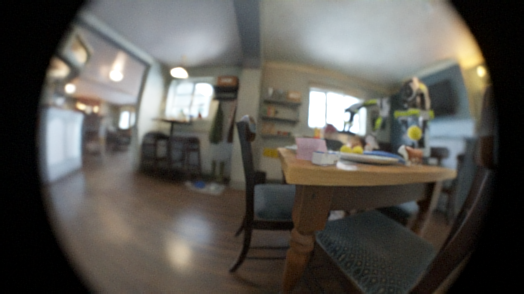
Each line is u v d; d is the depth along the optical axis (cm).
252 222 52.4
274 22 128.7
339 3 80.3
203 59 205.4
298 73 234.1
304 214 29.8
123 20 62.3
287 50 188.2
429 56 80.6
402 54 111.6
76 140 82.4
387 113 67.5
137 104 174.7
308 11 102.9
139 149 181.0
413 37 72.9
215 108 233.9
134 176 148.4
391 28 81.4
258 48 160.2
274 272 55.4
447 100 77.2
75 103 185.9
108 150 259.4
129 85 264.0
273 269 57.7
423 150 37.7
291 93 214.0
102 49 85.8
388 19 71.9
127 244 41.9
